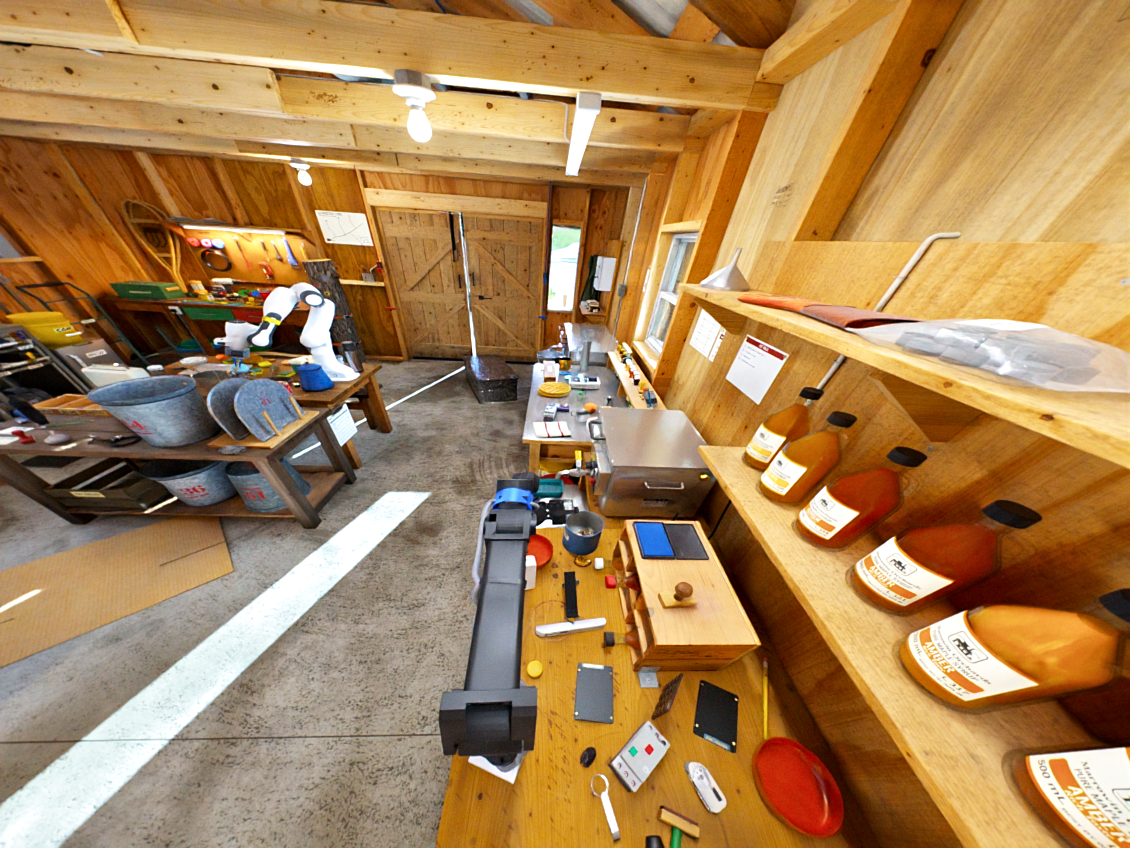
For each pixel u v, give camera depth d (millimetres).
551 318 4127
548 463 2078
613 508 1013
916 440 494
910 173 628
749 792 544
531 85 997
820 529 483
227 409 1489
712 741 594
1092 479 334
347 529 1901
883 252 562
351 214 3356
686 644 572
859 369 591
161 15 893
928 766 293
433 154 1987
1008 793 281
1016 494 387
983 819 267
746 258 1143
